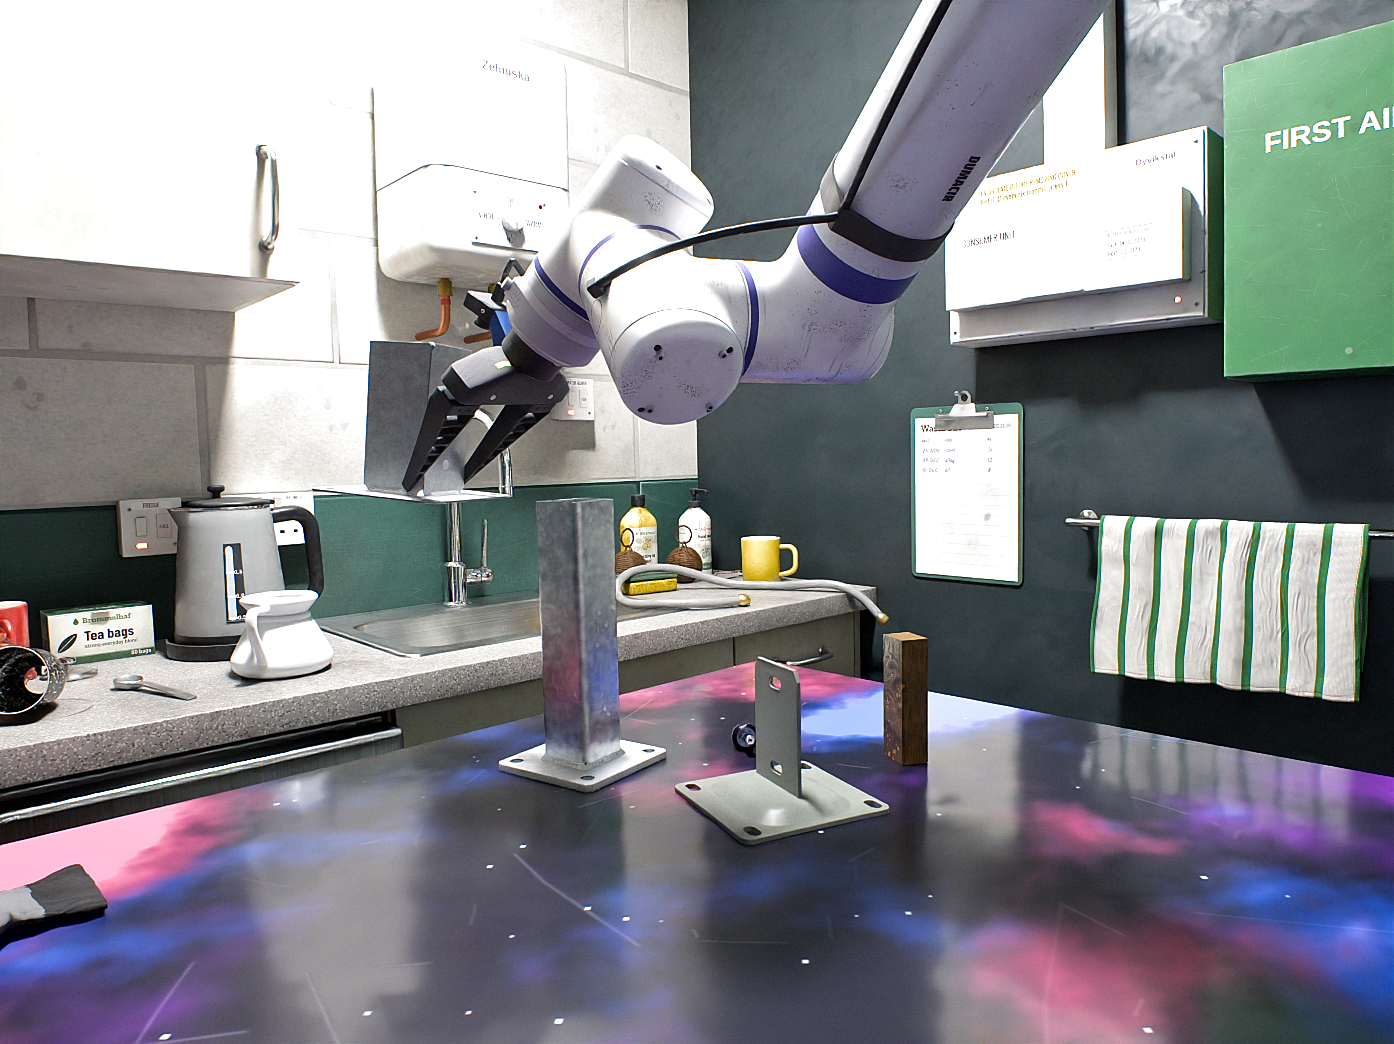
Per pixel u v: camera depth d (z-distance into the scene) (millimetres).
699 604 1602
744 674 1351
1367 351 1105
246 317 1497
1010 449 1602
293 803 866
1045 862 709
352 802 867
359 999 544
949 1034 500
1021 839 753
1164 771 900
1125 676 1485
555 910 653
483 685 1237
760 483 2052
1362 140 1091
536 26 1850
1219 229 1307
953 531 1696
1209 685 1390
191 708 1015
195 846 767
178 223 1154
